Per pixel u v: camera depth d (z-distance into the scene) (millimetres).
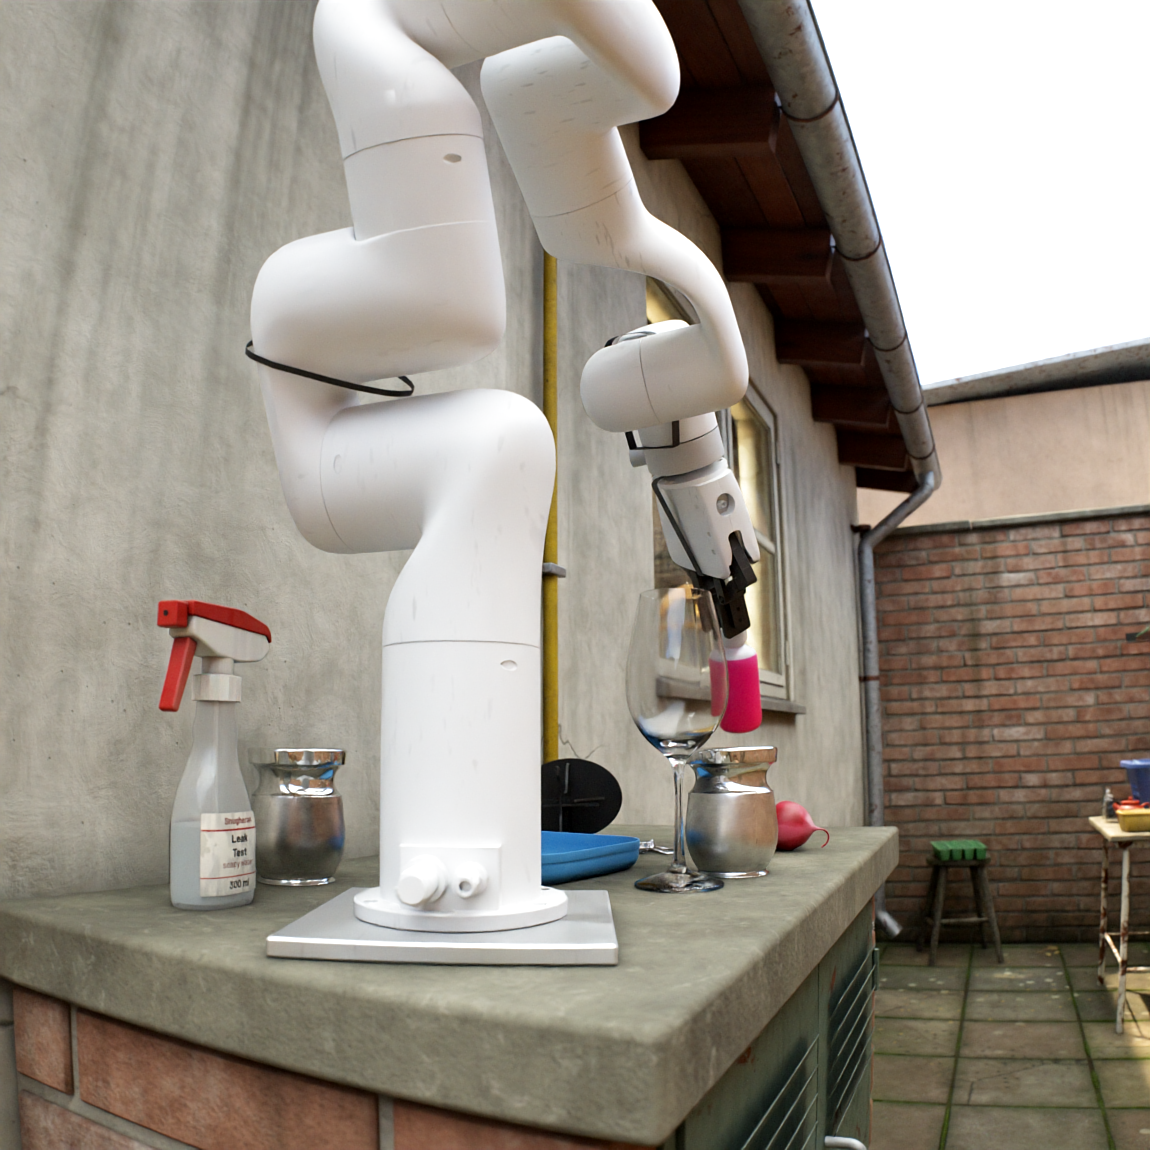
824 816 3134
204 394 750
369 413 556
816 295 2731
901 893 4164
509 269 1280
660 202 1962
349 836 878
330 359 533
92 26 638
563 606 1356
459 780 495
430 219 491
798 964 550
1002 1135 1909
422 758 499
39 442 600
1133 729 3819
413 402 551
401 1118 390
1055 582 4071
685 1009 364
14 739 565
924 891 4119
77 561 625
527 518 536
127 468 672
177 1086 452
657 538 4568
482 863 483
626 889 686
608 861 761
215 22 766
